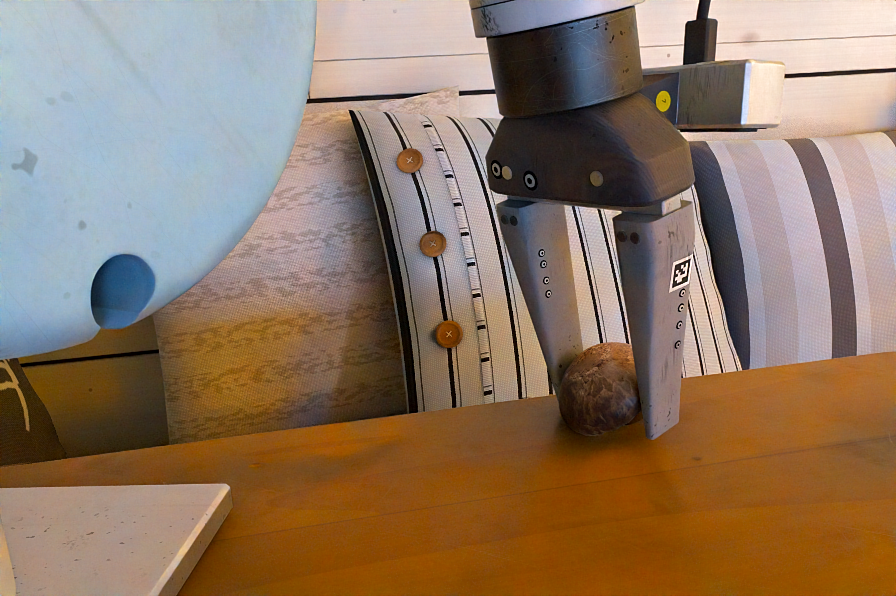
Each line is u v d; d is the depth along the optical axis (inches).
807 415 13.14
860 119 41.97
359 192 32.65
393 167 30.52
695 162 39.51
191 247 3.41
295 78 3.94
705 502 10.54
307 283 31.85
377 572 9.35
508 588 8.91
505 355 28.79
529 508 10.63
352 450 12.73
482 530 10.14
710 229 38.80
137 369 37.80
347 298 32.45
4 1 2.60
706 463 11.64
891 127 42.44
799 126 41.38
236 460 12.59
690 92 11.71
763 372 15.23
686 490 10.88
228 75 3.53
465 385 28.55
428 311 29.24
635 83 10.58
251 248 31.19
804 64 40.57
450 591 8.91
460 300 29.06
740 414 13.32
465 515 10.53
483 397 28.52
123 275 3.34
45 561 9.13
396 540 10.02
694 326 32.09
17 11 2.64
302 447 12.95
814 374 14.98
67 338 2.99
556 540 9.82
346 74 36.29
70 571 8.89
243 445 13.15
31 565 9.06
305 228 31.74
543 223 12.76
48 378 37.10
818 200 36.93
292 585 9.19
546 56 10.12
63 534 9.70
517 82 10.52
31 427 29.96
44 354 36.79
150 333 37.50
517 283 29.41
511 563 9.39
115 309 3.34
